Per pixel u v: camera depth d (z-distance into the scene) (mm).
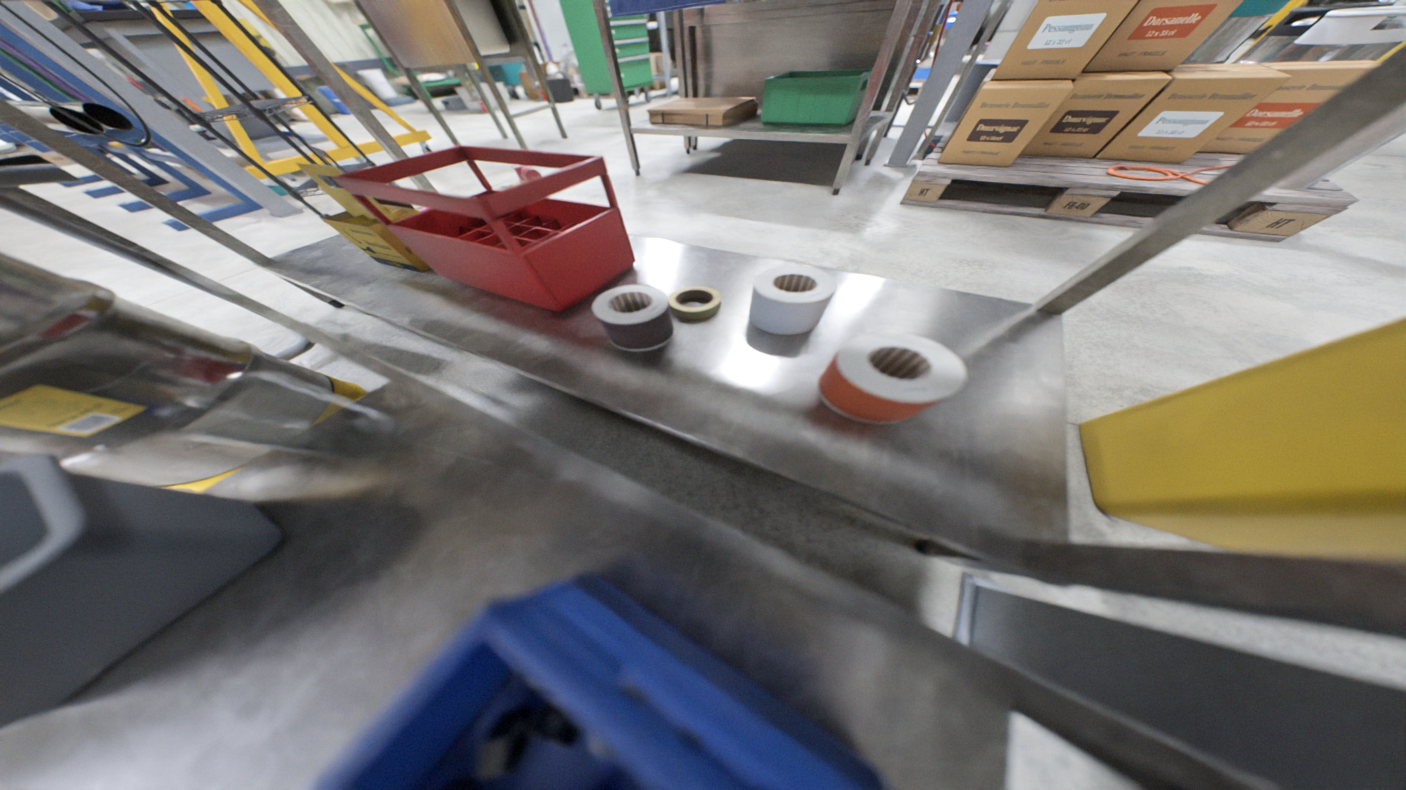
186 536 283
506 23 1948
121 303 447
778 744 185
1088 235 1057
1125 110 1041
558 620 195
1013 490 347
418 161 583
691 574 311
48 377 374
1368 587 145
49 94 1516
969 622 410
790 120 1342
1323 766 171
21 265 385
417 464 411
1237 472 368
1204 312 780
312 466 417
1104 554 246
